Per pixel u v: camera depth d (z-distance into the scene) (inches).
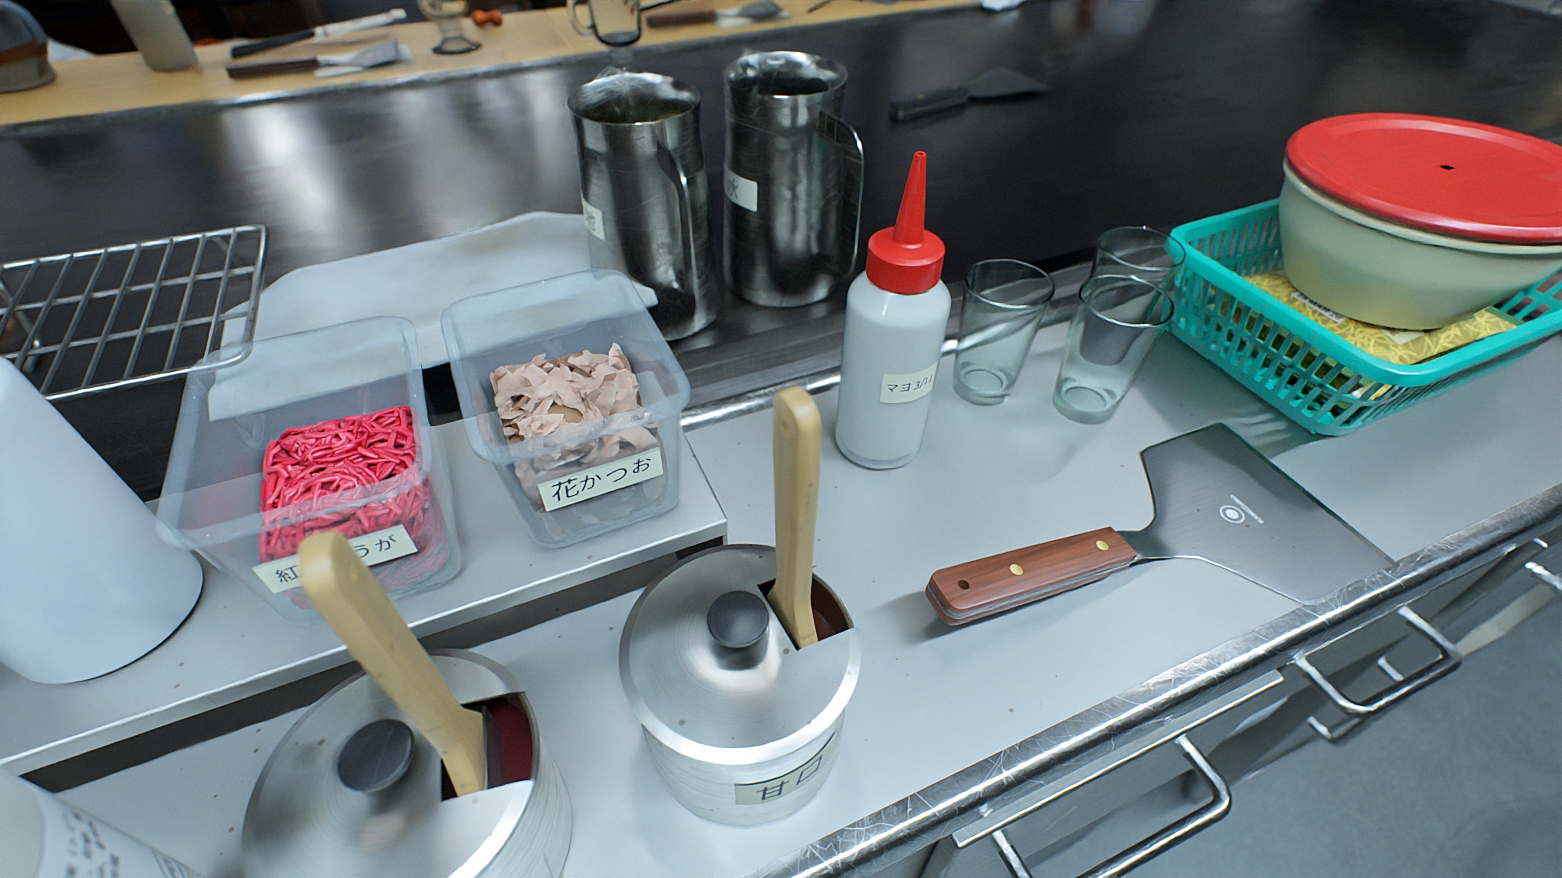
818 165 21.55
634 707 11.33
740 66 22.08
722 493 18.57
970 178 31.37
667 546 14.39
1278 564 17.06
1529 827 45.02
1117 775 17.29
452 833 9.87
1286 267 21.68
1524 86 38.99
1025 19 47.16
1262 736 37.72
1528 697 50.88
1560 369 22.23
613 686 14.91
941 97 36.13
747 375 24.48
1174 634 15.82
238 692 12.28
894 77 39.79
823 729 11.05
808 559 10.74
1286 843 44.23
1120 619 16.07
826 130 20.54
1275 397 20.73
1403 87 38.91
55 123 34.04
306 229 27.99
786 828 13.05
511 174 31.37
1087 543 16.21
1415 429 20.36
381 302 21.80
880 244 15.57
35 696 11.99
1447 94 38.21
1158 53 42.65
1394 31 45.50
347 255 26.71
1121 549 16.23
